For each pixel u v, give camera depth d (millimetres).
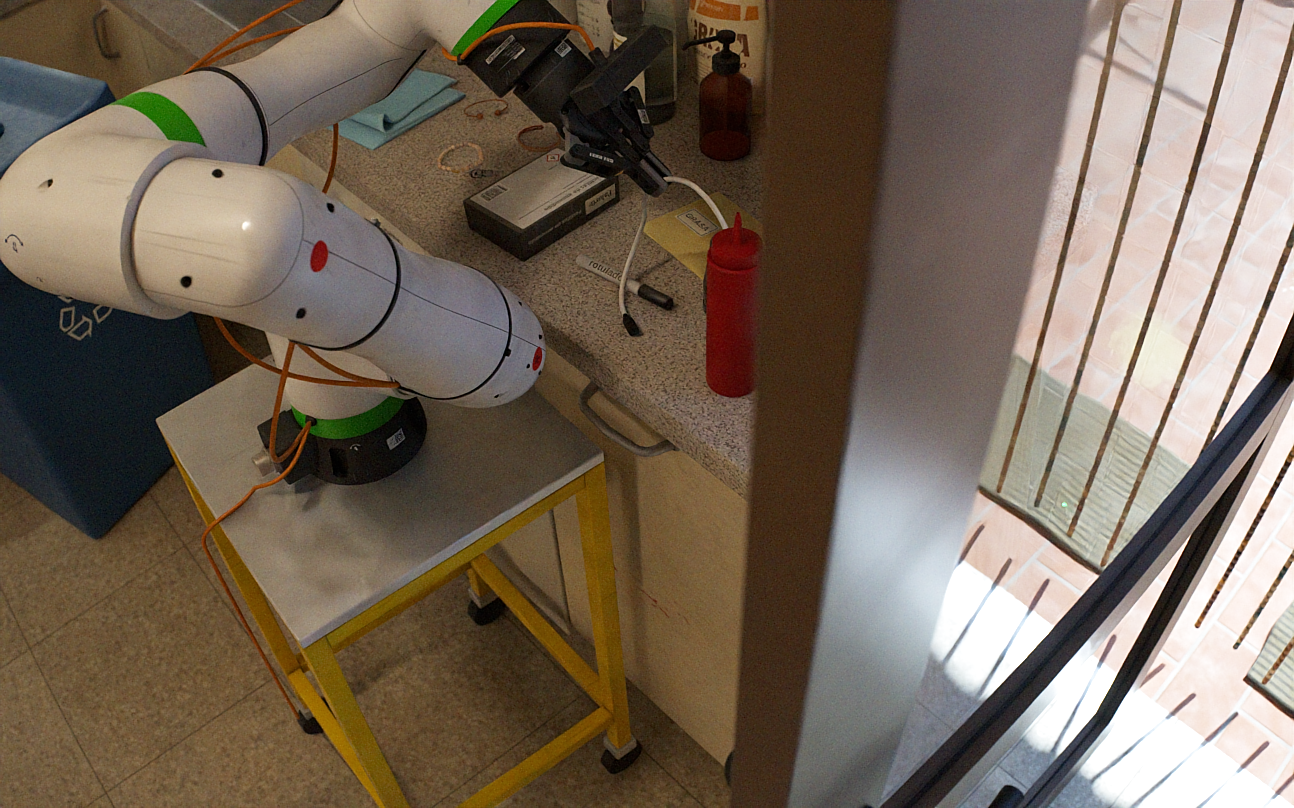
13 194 686
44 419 1886
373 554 1158
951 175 272
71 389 1928
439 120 1519
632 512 1408
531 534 1735
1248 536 1676
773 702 438
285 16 1806
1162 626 1463
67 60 2293
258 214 650
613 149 1063
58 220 675
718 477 1109
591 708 1892
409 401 1240
